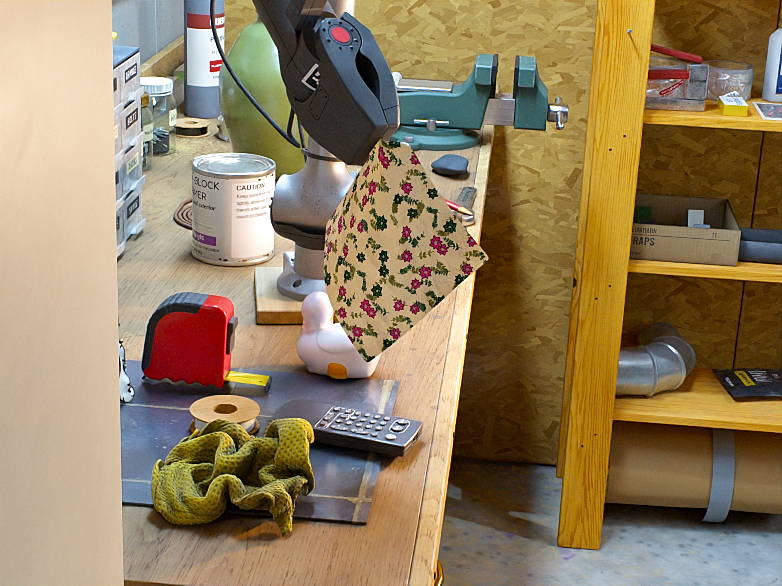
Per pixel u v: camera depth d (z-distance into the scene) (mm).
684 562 3034
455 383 1579
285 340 1675
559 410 3369
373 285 1383
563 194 3201
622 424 3128
